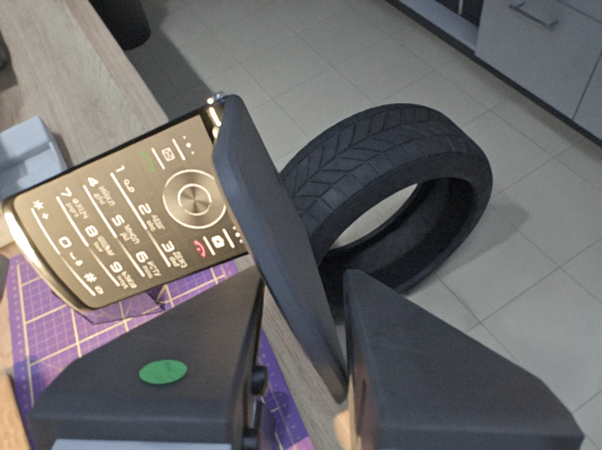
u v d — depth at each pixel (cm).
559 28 147.7
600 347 130.9
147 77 223.7
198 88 214.3
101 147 66.0
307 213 102.2
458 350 8.3
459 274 148.1
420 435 6.4
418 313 9.7
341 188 98.8
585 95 152.0
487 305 141.5
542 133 173.4
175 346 8.0
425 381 7.3
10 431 45.4
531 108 180.5
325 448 41.4
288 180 107.0
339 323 144.9
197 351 7.9
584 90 151.5
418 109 110.1
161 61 228.9
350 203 99.1
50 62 78.8
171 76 221.6
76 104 71.9
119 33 228.3
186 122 17.9
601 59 141.0
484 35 175.8
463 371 7.6
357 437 8.8
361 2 232.1
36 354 49.9
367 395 7.6
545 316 137.5
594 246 147.0
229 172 8.5
